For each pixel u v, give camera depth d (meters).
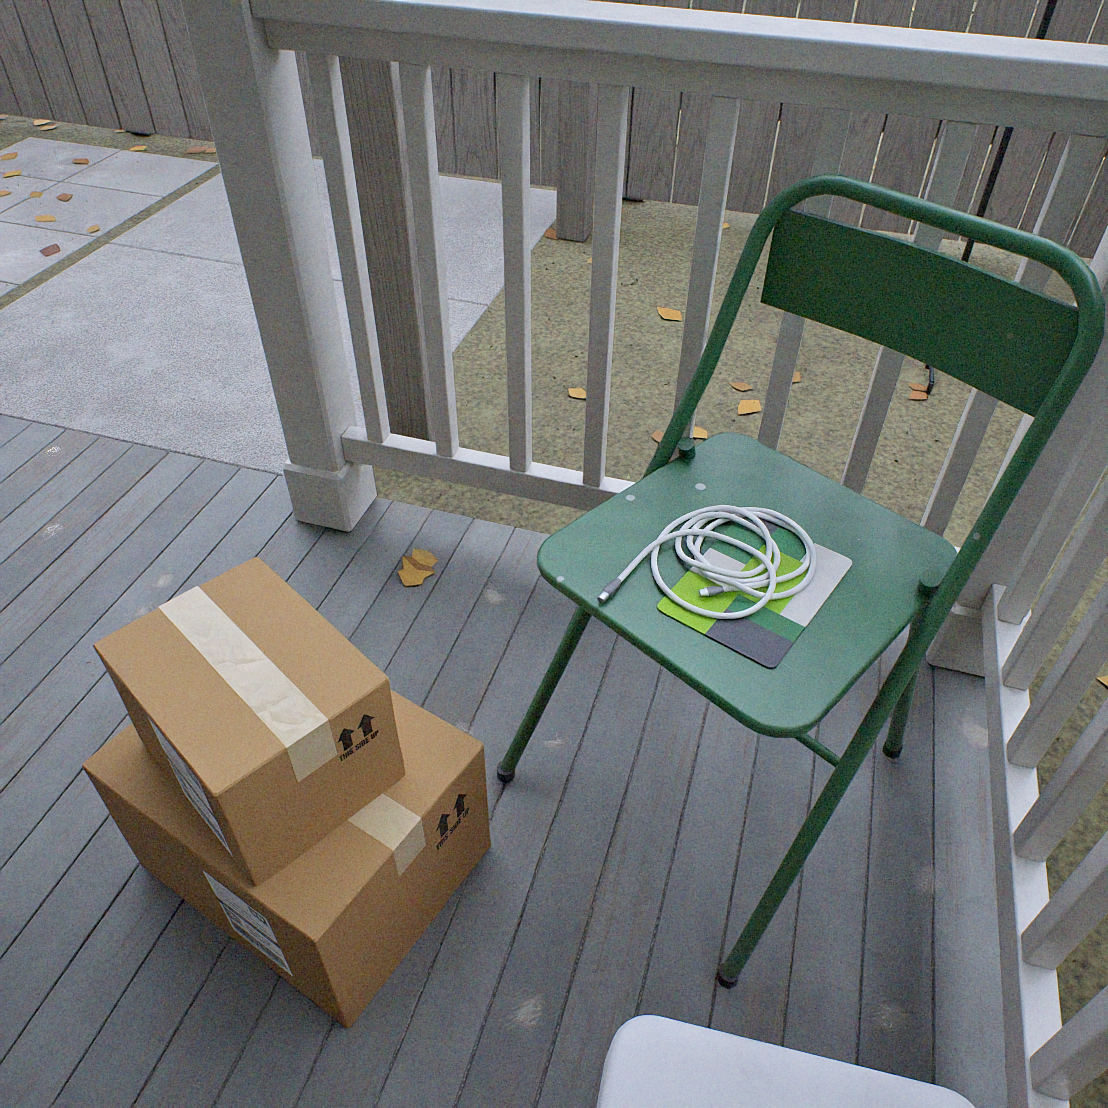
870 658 0.908
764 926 1.074
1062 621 1.111
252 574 1.033
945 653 1.459
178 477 1.834
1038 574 1.224
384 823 1.001
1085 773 0.906
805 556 1.014
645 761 1.348
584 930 1.159
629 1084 0.706
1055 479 1.214
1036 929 0.919
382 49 1.137
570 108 2.443
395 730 0.981
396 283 1.602
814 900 1.192
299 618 0.984
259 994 1.094
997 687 1.217
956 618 1.405
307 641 0.959
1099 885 0.818
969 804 1.302
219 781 0.832
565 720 1.401
